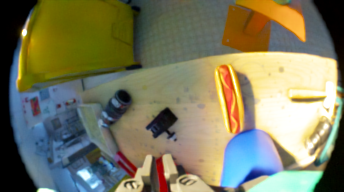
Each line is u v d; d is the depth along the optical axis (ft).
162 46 3.431
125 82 1.074
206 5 2.424
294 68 0.389
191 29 2.881
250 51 2.301
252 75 0.577
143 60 3.898
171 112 0.896
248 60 0.565
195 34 2.881
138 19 3.528
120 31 2.628
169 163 0.201
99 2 1.631
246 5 0.713
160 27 3.265
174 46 3.261
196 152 0.917
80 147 6.718
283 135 0.515
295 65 0.377
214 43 2.732
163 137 1.036
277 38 1.754
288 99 0.464
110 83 1.213
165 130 0.856
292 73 0.408
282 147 0.523
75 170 9.215
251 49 2.270
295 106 0.432
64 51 1.241
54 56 1.015
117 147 1.631
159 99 0.934
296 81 0.399
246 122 0.663
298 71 0.371
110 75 5.068
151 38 3.520
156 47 3.533
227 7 2.179
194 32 2.874
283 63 0.436
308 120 0.347
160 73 0.865
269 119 0.571
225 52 2.672
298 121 0.421
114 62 2.685
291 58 0.385
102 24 2.044
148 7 3.204
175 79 0.824
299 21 0.351
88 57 1.918
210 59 0.677
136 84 1.008
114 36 2.497
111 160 2.019
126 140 1.394
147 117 1.055
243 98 0.641
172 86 0.849
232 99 0.586
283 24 0.548
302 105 0.388
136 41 3.826
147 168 0.175
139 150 1.314
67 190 2.739
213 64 0.678
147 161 0.214
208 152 0.862
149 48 3.659
